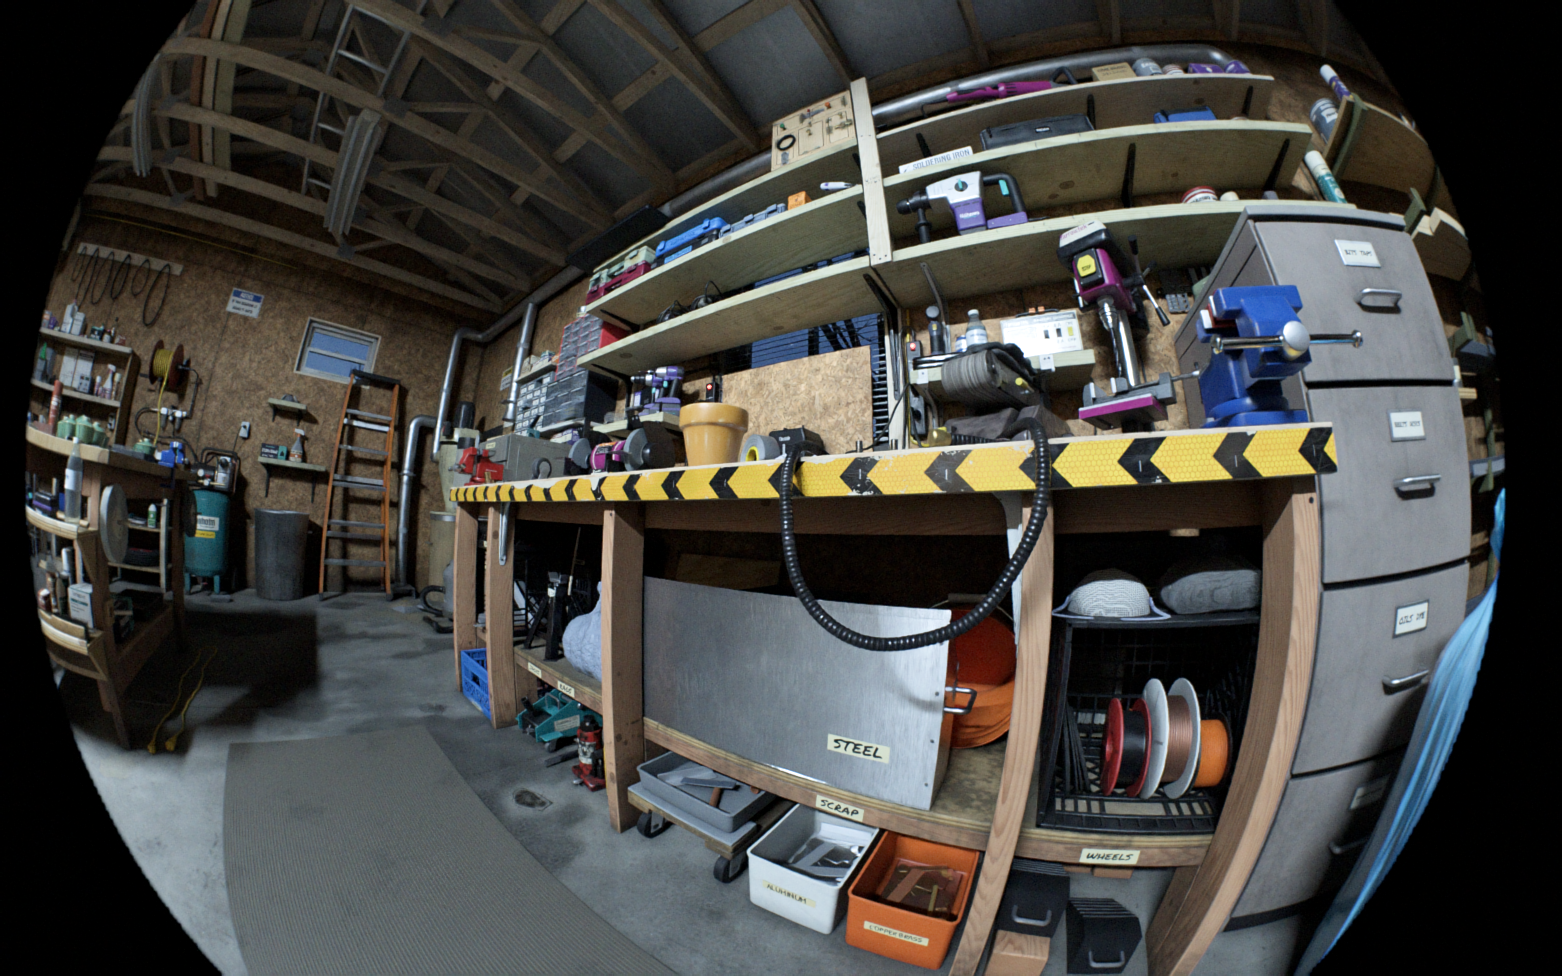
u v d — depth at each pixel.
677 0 1.289
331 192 1.538
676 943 0.479
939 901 0.536
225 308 1.641
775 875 0.580
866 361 1.435
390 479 2.952
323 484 2.450
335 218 1.776
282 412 2.153
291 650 1.242
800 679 0.698
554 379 2.403
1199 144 0.652
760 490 0.643
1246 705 0.385
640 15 1.360
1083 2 0.876
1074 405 1.052
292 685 0.972
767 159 1.706
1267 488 0.327
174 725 0.388
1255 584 0.357
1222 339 0.271
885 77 1.502
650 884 0.627
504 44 1.443
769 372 1.661
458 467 1.393
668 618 0.887
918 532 0.619
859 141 1.211
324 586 2.383
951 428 0.838
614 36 1.464
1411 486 0.192
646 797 0.773
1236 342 0.262
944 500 0.603
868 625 0.647
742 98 1.766
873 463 0.549
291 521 1.978
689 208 2.037
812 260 1.585
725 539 1.690
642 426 1.534
